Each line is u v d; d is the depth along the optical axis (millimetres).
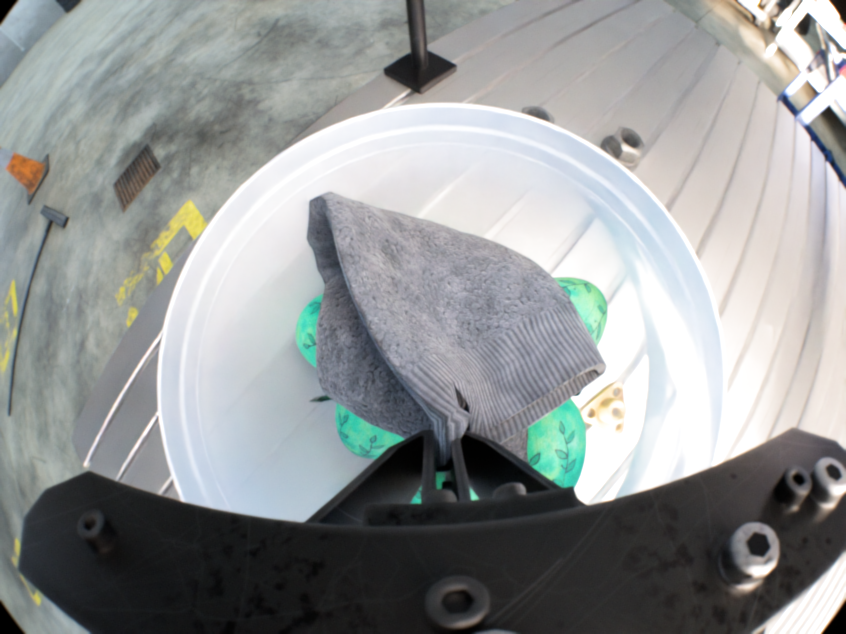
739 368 267
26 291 1198
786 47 1127
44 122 1655
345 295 154
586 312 134
